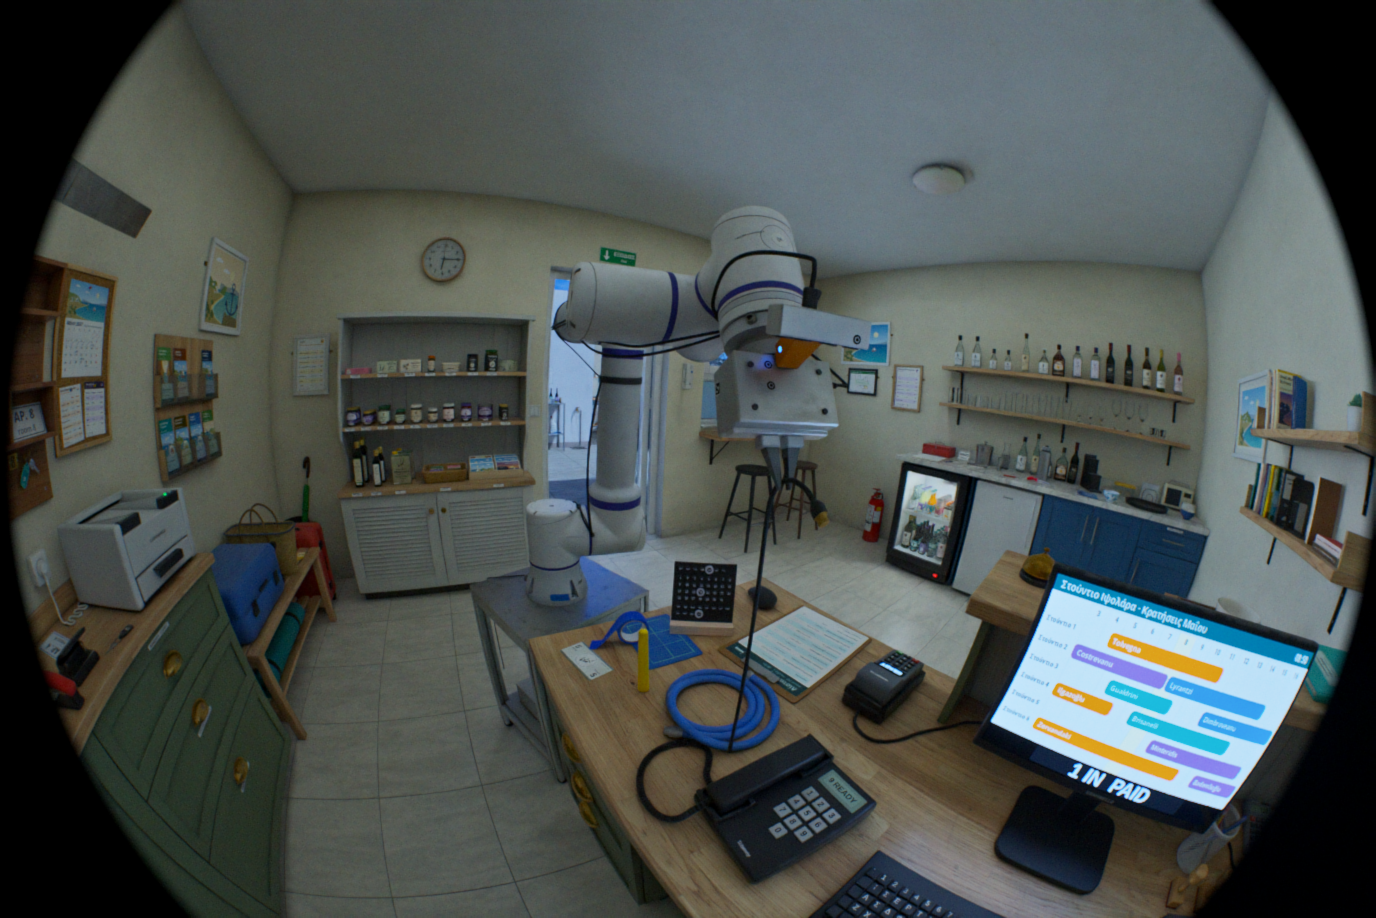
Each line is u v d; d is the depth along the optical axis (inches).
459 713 46.62
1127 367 57.91
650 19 29.75
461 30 25.24
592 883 24.10
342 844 16.22
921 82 33.73
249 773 12.39
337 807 20.91
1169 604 7.46
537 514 40.49
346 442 67.54
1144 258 46.62
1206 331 35.48
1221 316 26.00
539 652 28.99
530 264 91.68
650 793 16.90
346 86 26.20
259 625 28.28
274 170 35.58
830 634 33.76
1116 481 63.99
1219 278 23.39
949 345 110.52
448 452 88.33
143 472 14.64
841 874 10.80
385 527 69.05
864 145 55.25
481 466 85.49
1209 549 28.86
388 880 15.13
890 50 29.34
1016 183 49.41
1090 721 9.25
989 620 18.40
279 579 37.97
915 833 12.28
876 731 21.22
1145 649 7.97
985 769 15.26
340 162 45.93
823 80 39.63
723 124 55.77
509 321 86.26
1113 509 54.11
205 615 16.56
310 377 63.81
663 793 16.98
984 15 16.40
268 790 13.83
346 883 11.40
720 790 15.52
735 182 79.08
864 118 46.98
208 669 13.83
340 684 42.26
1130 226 39.78
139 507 10.48
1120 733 7.46
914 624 79.44
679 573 34.85
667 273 18.23
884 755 18.88
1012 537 78.36
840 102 44.22
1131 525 49.98
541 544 40.93
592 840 30.27
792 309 10.99
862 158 59.97
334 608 61.50
